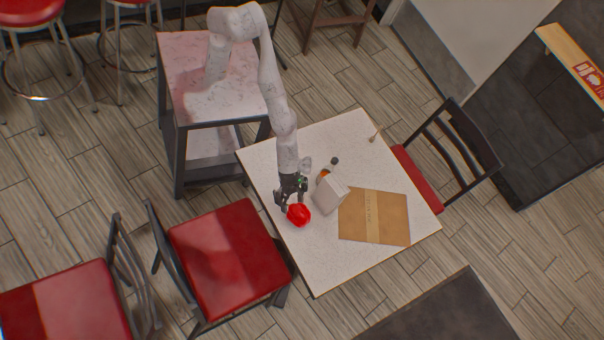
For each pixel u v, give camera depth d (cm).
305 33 291.2
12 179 213.8
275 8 314.5
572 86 228.4
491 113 275.8
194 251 171.6
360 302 229.5
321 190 155.3
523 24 248.9
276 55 291.7
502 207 282.7
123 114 245.4
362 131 185.1
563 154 244.3
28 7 171.9
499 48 266.4
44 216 209.6
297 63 295.5
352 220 163.8
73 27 255.3
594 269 278.4
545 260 271.9
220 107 179.4
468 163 199.1
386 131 287.6
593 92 204.8
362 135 184.1
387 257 160.9
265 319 213.4
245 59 194.4
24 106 232.6
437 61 310.1
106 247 210.3
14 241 201.3
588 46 215.8
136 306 201.6
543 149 253.6
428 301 238.9
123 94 251.0
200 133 223.0
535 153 258.7
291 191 151.1
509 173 278.6
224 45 168.0
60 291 153.4
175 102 175.1
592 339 254.3
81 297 154.2
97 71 253.7
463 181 202.6
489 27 267.6
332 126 182.3
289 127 135.8
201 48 191.1
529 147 260.8
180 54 186.7
